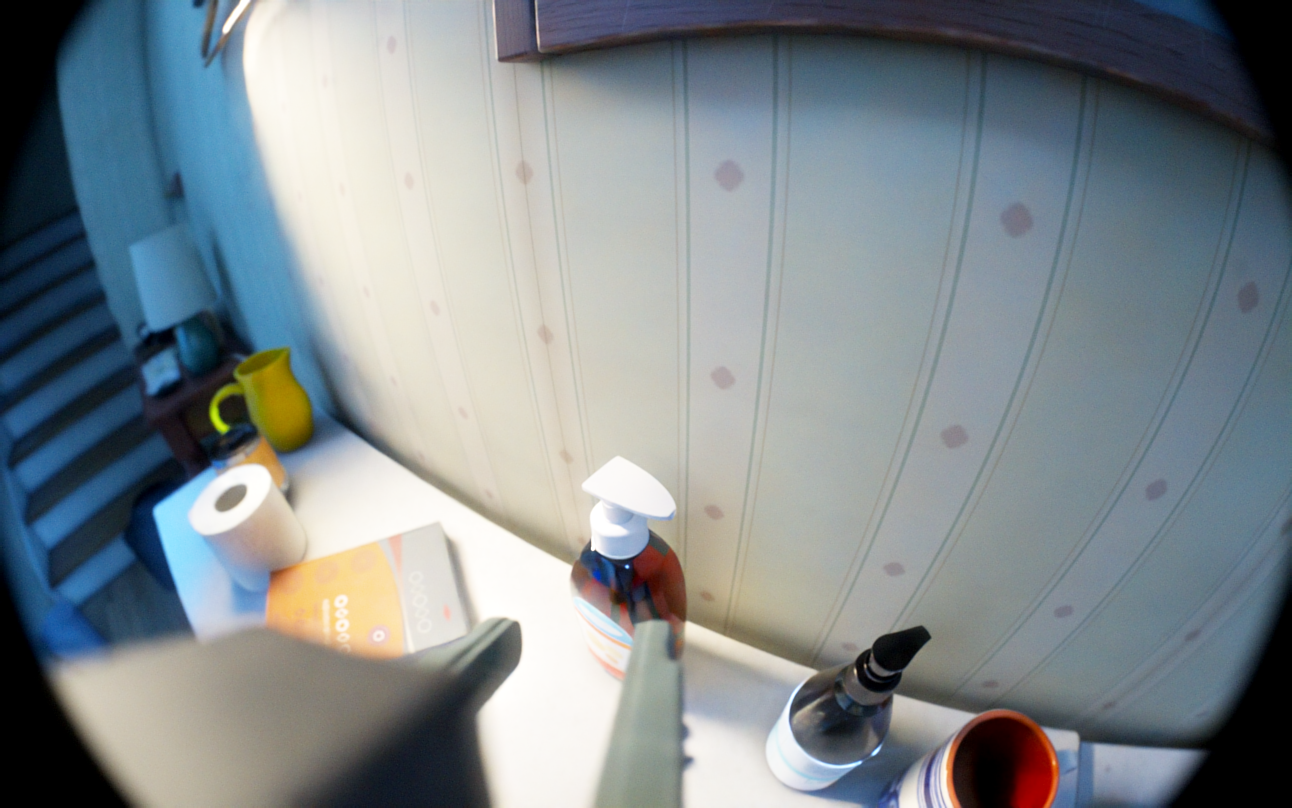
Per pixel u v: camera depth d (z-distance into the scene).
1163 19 0.063
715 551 0.338
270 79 0.370
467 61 0.241
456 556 0.441
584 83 0.215
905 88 0.148
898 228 0.177
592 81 0.212
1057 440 0.173
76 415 1.066
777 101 0.177
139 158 0.934
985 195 0.151
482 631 0.120
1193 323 0.113
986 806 0.172
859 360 0.214
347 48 0.286
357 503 0.501
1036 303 0.157
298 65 0.331
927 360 0.196
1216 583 0.130
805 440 0.252
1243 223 0.082
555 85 0.223
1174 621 0.154
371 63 0.281
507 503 0.475
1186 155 0.091
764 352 0.240
